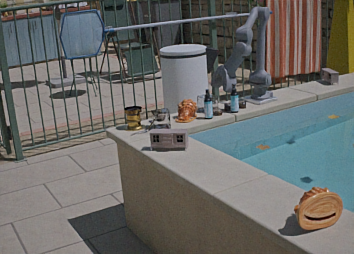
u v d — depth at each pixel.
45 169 3.119
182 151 1.826
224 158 1.726
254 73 2.426
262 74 2.400
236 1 6.430
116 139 2.074
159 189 1.857
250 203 1.369
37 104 4.931
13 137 3.234
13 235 2.277
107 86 5.520
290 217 1.269
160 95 4.897
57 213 2.490
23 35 7.460
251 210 1.327
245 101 2.477
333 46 3.191
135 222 2.185
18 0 7.817
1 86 6.089
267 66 4.332
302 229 1.202
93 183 2.849
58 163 3.213
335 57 3.195
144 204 2.033
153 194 1.921
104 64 7.079
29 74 6.805
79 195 2.695
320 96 2.545
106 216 2.431
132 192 2.127
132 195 2.136
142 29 7.935
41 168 3.141
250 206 1.351
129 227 2.276
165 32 7.422
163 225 1.905
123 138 2.024
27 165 3.212
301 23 4.447
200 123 2.158
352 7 3.103
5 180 2.971
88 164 3.157
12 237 2.258
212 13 3.861
